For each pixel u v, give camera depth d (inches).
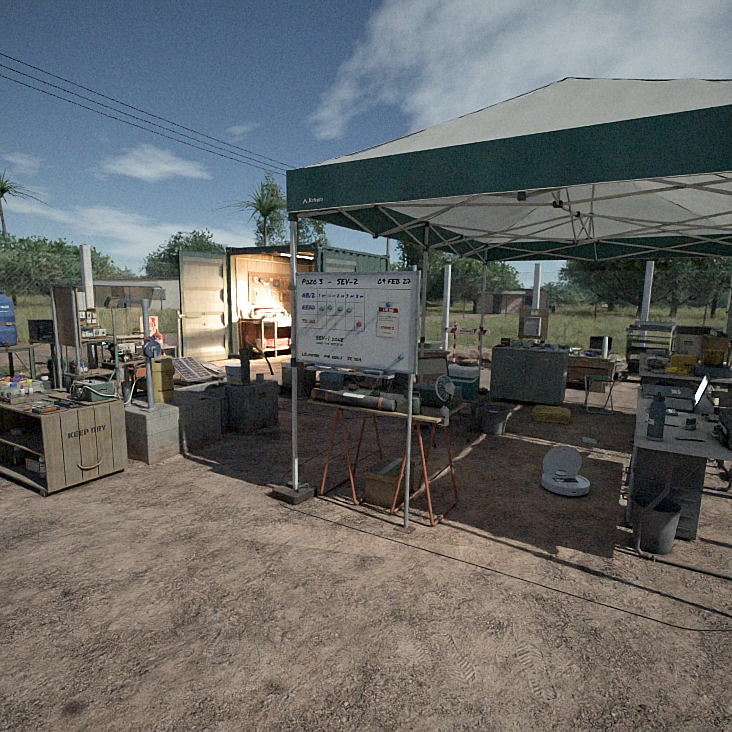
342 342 118.23
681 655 76.72
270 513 123.70
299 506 128.09
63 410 132.67
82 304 245.55
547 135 88.90
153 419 154.92
